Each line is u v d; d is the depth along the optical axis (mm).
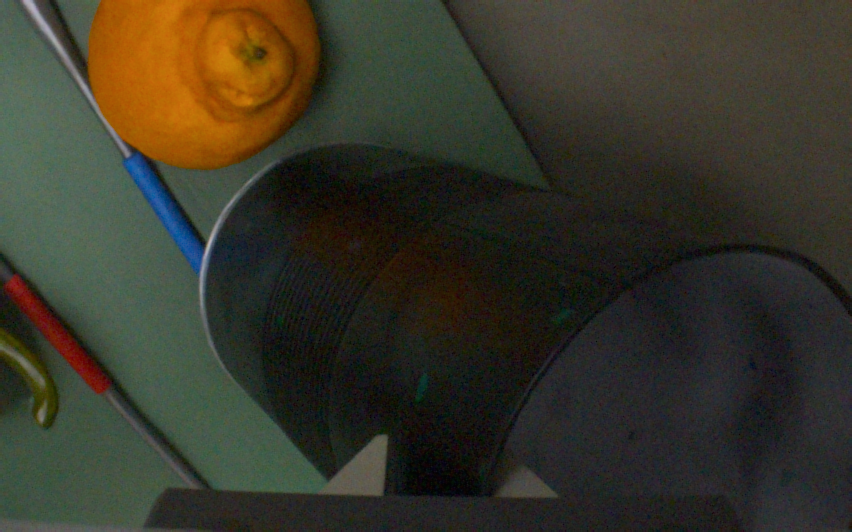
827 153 220
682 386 290
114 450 375
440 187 278
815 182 233
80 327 361
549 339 188
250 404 388
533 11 316
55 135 343
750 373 263
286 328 281
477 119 390
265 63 282
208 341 377
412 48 376
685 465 281
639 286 298
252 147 313
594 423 319
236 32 278
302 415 271
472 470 189
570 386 335
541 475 320
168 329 372
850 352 224
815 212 241
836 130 211
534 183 403
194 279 371
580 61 310
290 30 301
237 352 325
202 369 379
